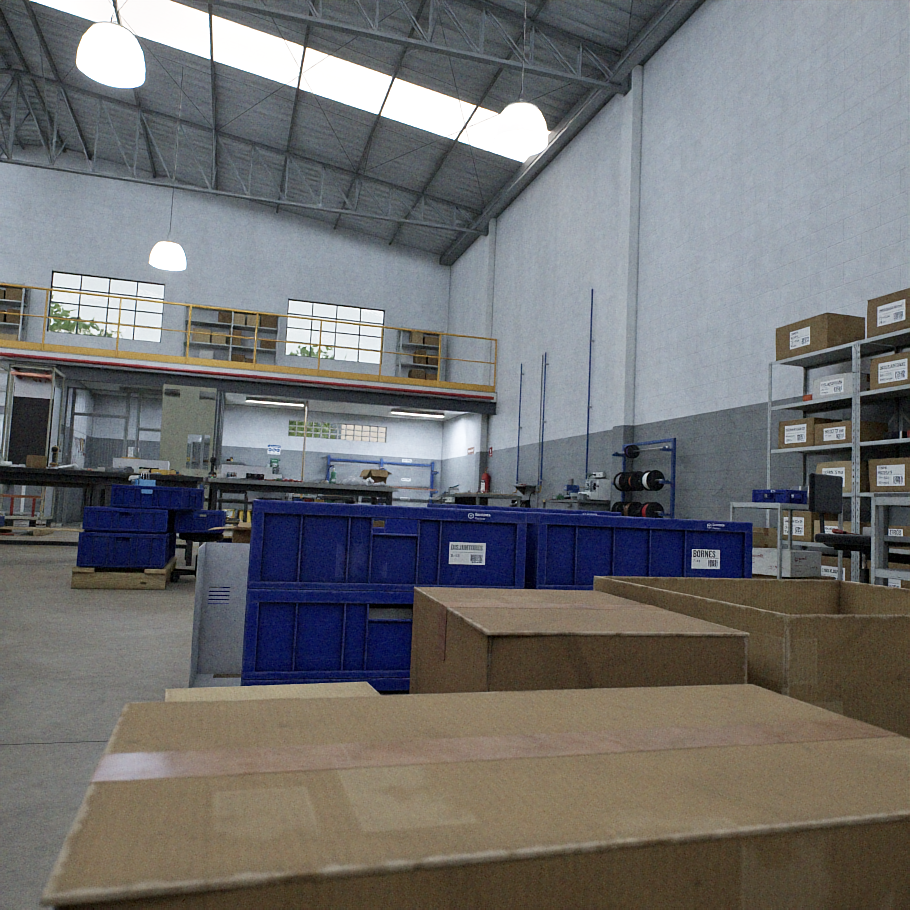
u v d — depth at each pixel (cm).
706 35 903.8
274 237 1833.0
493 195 1563.8
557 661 77.3
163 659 305.9
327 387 1436.4
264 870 33.0
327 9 1080.9
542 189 1379.2
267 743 50.2
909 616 89.5
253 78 1291.7
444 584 154.8
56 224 1696.9
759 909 39.8
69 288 1703.8
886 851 42.5
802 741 56.2
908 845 43.0
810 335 627.3
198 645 221.6
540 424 1315.2
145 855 33.8
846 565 577.0
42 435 1109.0
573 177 1250.0
